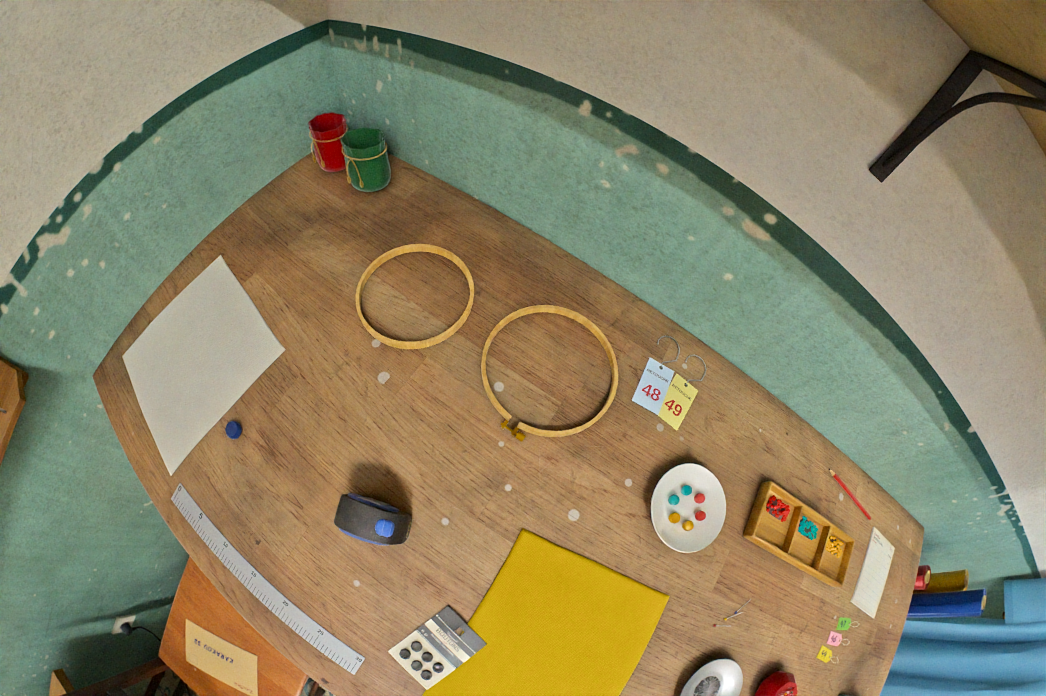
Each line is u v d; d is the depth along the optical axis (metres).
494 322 0.463
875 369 0.358
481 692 0.278
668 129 0.315
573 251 0.534
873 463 0.469
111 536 0.349
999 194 0.130
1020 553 0.270
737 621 0.356
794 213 0.302
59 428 0.218
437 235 0.502
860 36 0.141
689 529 0.386
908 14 0.097
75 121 0.111
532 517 0.375
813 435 0.496
